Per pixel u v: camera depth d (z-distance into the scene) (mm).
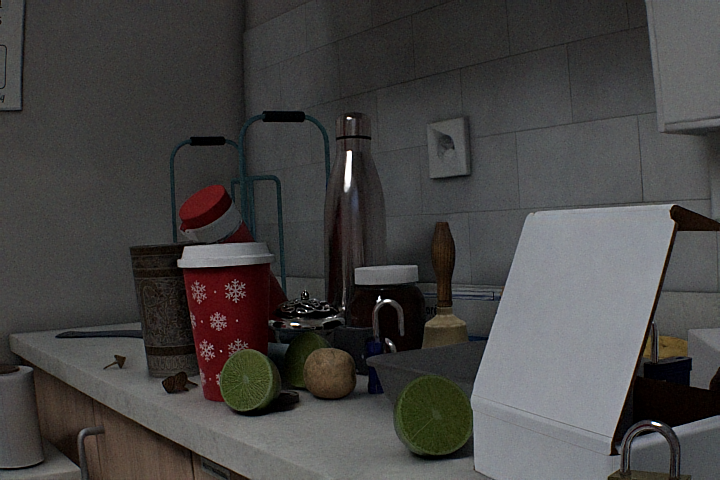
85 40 1509
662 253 420
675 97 773
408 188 1291
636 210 451
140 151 1579
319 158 1488
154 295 933
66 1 1483
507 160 1117
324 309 1012
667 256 418
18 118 1435
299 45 1524
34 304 1454
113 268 1546
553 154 1050
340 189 1074
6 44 1410
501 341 530
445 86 1208
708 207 868
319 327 989
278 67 1589
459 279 1209
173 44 1616
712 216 801
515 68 1093
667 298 910
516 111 1097
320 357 790
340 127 1092
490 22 1124
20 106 1431
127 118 1563
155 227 1597
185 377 877
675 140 898
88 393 995
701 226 446
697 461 426
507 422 497
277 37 1587
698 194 878
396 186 1315
